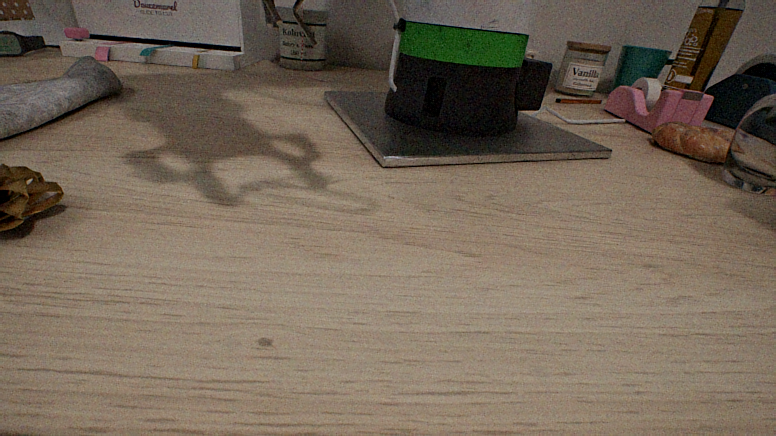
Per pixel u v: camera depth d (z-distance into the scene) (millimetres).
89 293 145
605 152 364
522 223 231
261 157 287
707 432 116
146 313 139
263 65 691
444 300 161
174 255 171
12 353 118
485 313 156
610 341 148
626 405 123
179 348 127
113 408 106
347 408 113
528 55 638
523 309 161
